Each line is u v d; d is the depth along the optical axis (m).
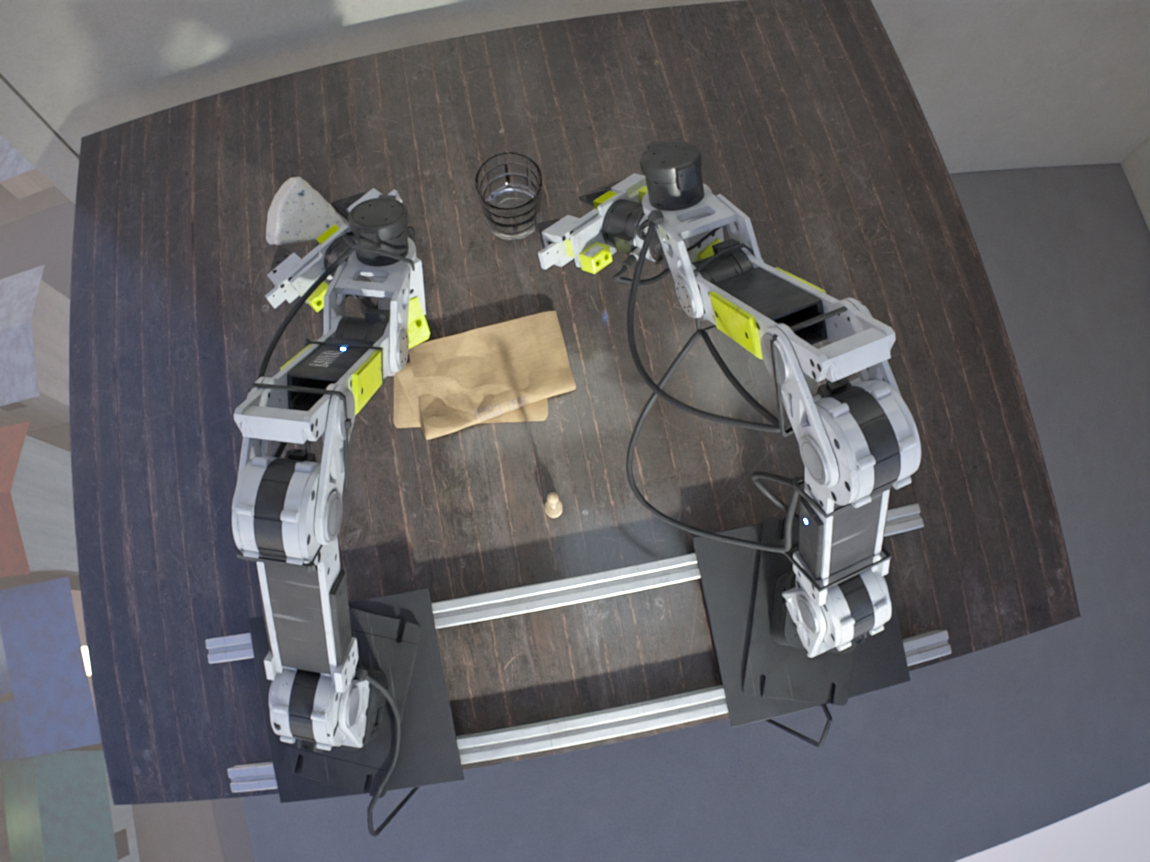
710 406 0.988
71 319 1.020
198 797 0.885
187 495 0.966
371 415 0.987
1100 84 1.619
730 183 1.054
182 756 0.896
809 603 0.740
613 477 0.969
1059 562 0.942
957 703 1.752
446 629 0.932
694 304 0.740
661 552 0.950
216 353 1.006
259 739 0.902
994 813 1.690
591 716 0.881
